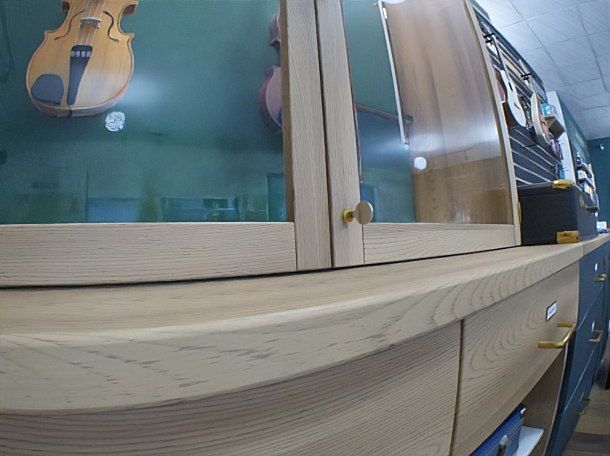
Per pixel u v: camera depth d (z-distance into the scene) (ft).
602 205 17.494
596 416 3.189
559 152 7.315
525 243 2.477
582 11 5.893
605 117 13.422
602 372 4.483
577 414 2.688
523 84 6.380
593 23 6.216
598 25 6.192
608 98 11.080
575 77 10.122
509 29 8.126
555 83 11.145
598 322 3.157
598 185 17.673
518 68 6.443
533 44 8.639
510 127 4.836
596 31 6.551
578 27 6.774
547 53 8.941
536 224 2.384
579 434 2.974
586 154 16.405
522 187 2.484
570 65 9.286
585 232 2.500
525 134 5.822
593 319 2.709
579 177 11.997
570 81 10.592
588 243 2.131
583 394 2.792
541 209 2.342
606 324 4.295
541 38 8.130
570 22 6.689
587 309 2.313
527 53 9.329
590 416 3.272
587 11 5.782
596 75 9.381
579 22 6.496
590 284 2.413
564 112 12.614
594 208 2.570
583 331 2.207
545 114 6.846
